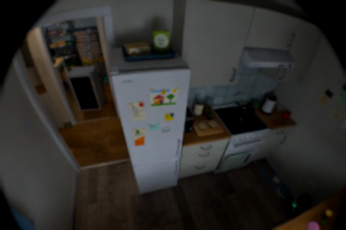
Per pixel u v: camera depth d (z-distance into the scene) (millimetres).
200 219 2023
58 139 1886
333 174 1652
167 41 1183
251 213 2096
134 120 1257
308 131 1935
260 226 1973
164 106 1243
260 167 2639
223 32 1236
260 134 2000
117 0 1119
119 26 1263
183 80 1128
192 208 2120
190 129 1812
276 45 1440
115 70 978
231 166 2250
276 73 1741
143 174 1847
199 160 2058
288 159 2319
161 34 1145
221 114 2123
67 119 3010
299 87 1951
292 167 2263
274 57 1427
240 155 2102
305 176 2058
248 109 2230
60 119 2932
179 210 2092
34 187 1307
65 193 1894
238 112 2179
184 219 2014
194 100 2058
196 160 2037
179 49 1318
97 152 2684
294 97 2055
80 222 1885
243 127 1961
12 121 1132
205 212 2090
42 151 1557
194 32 1182
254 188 2367
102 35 2196
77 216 1933
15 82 1189
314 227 1117
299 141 2091
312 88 1777
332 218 1160
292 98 2089
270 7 1435
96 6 1104
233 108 2240
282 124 2049
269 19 1233
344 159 1497
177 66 1105
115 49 1314
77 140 2845
